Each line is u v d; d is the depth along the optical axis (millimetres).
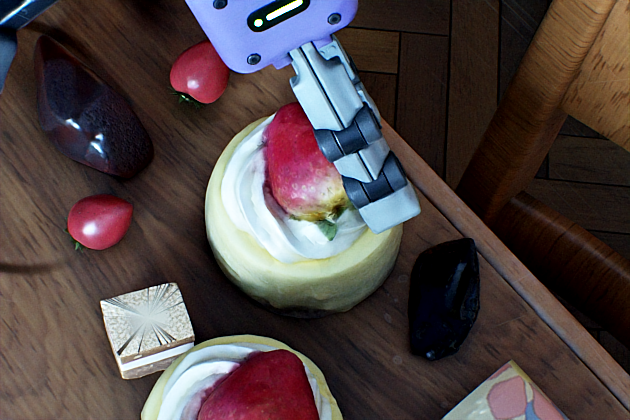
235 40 416
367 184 472
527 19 1522
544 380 571
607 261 739
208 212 572
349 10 419
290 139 544
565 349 577
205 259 591
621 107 654
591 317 768
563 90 664
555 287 772
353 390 569
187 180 605
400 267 590
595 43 638
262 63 425
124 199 602
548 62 657
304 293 561
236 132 615
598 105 662
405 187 483
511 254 594
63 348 575
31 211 599
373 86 1486
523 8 1527
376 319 581
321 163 534
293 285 555
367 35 1511
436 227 598
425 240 595
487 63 1499
